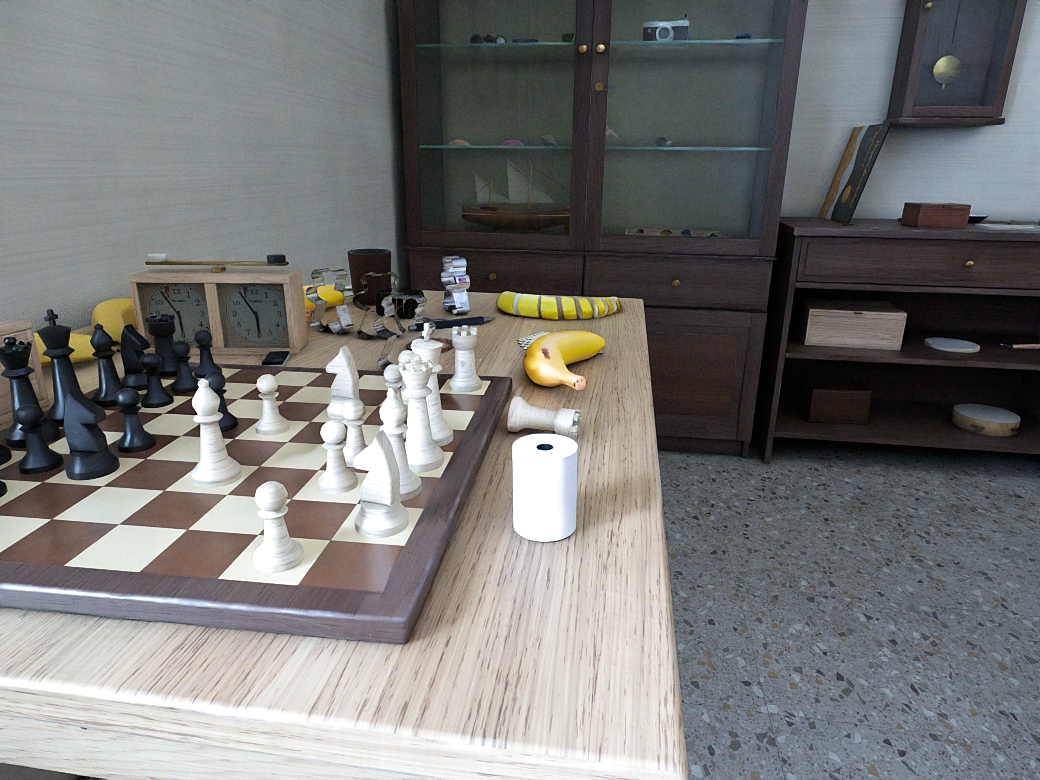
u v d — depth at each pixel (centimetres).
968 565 173.6
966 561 175.4
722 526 191.1
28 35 86.9
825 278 209.5
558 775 27.6
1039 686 133.4
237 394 64.1
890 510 201.0
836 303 232.6
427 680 31.2
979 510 201.5
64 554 37.9
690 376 227.2
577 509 46.8
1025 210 234.2
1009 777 113.4
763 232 209.0
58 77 91.8
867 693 131.2
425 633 34.3
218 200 129.4
